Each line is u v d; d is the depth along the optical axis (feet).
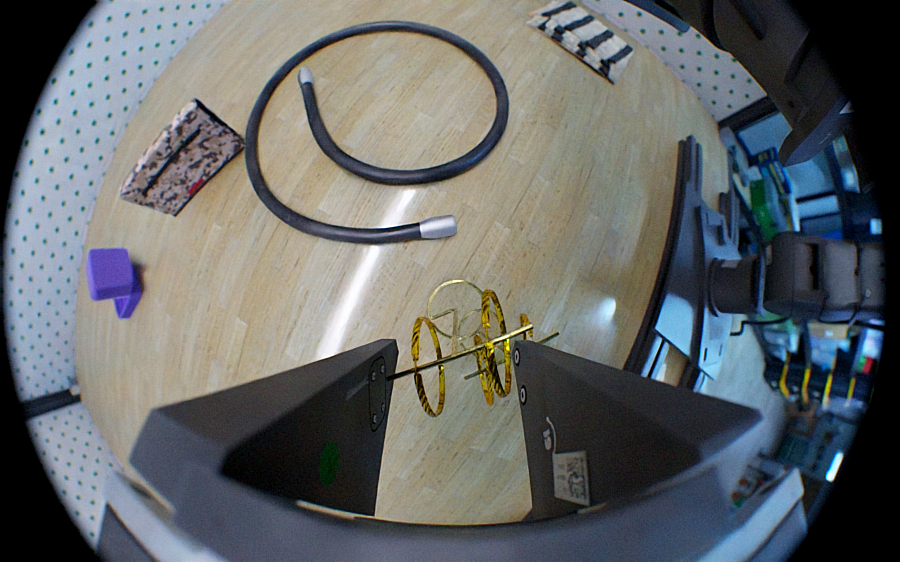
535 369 0.264
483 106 0.720
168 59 0.572
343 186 0.677
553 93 0.746
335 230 0.632
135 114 0.568
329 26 0.684
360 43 0.693
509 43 0.742
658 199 0.773
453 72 0.716
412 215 0.691
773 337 3.715
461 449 0.682
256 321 0.643
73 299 0.462
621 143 0.765
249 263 0.646
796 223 1.821
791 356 3.486
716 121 0.877
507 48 0.740
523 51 0.745
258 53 0.655
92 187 0.474
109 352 0.534
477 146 0.675
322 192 0.671
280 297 0.653
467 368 0.691
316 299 0.662
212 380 0.616
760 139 2.105
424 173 0.655
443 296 0.692
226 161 0.626
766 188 1.966
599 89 0.770
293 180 0.664
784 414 5.464
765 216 2.135
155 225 0.601
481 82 0.723
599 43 0.715
